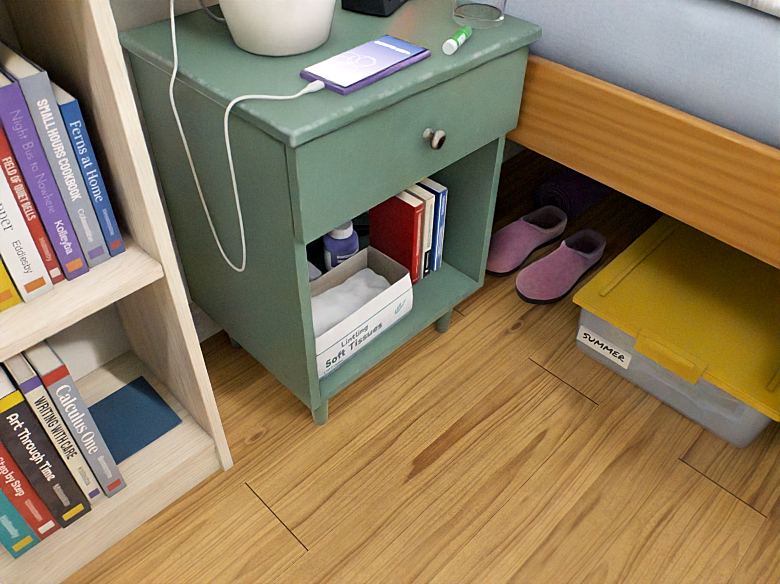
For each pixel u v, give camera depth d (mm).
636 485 1048
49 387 746
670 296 1183
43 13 643
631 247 1288
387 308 1070
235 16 747
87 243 725
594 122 940
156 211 705
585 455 1090
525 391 1190
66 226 691
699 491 1040
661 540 977
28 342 673
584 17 908
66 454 827
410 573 937
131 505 943
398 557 955
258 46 770
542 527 993
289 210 743
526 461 1080
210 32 838
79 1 559
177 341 868
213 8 904
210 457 1026
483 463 1076
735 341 1101
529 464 1076
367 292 1122
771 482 1052
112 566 933
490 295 1379
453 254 1215
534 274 1352
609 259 1474
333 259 1169
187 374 916
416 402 1168
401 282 1071
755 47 766
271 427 1122
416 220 1093
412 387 1193
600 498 1030
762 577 933
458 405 1164
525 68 915
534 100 999
